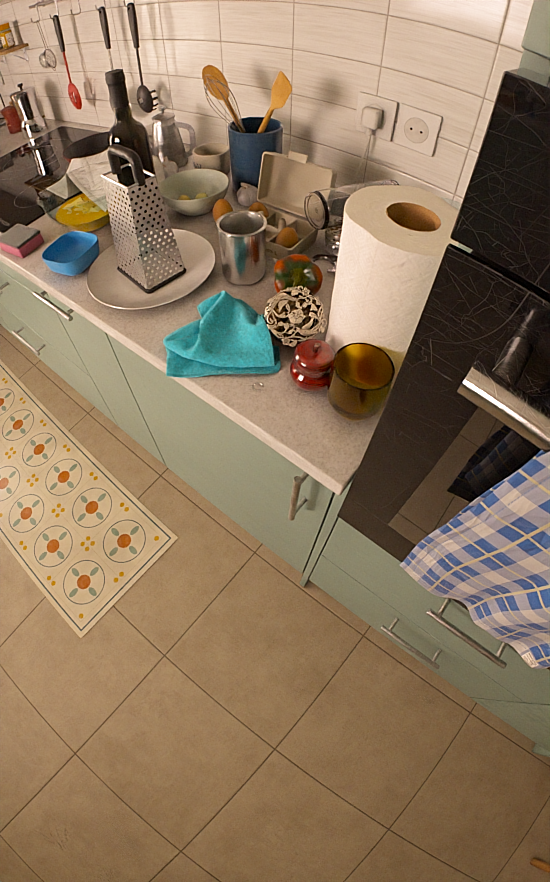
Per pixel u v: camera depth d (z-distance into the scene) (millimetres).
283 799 1033
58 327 1031
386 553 678
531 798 972
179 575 1356
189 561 1377
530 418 202
